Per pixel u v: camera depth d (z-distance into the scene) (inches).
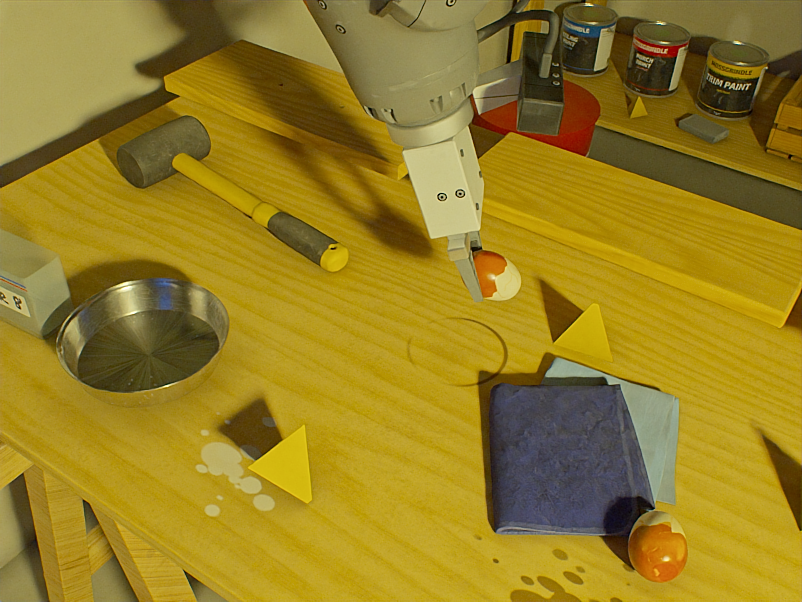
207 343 31.48
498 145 38.62
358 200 39.75
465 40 24.11
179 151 39.74
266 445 28.50
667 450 28.72
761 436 29.40
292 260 36.16
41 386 30.25
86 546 43.07
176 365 30.57
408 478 27.62
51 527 38.92
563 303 34.51
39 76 45.14
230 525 26.08
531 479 26.90
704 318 34.04
